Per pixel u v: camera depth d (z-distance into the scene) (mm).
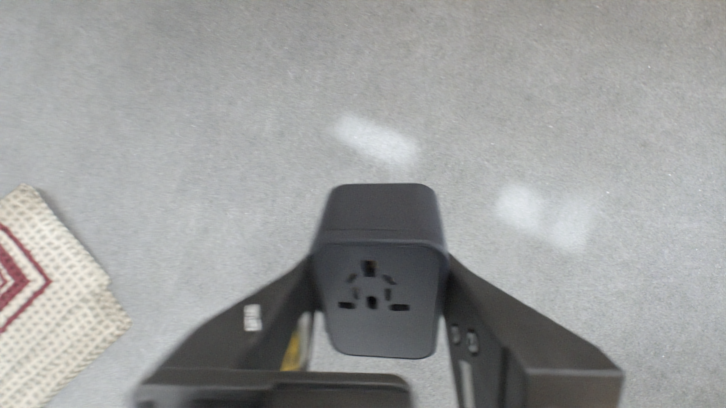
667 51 270
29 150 315
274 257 282
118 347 286
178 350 73
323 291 120
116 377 283
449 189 274
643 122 265
